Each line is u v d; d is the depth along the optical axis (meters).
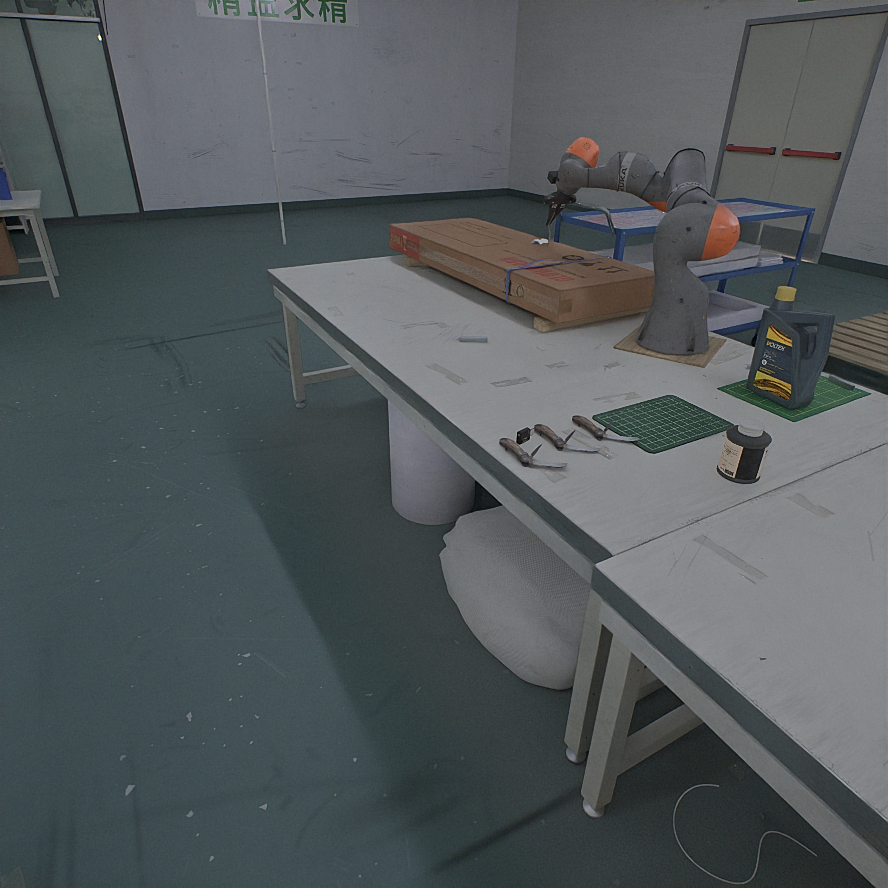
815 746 0.781
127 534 2.292
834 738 0.791
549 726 1.606
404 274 2.869
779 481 1.329
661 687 1.716
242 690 1.694
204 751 1.535
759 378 1.701
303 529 2.329
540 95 9.304
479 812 1.410
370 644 1.841
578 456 1.414
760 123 6.493
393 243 3.128
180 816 1.396
